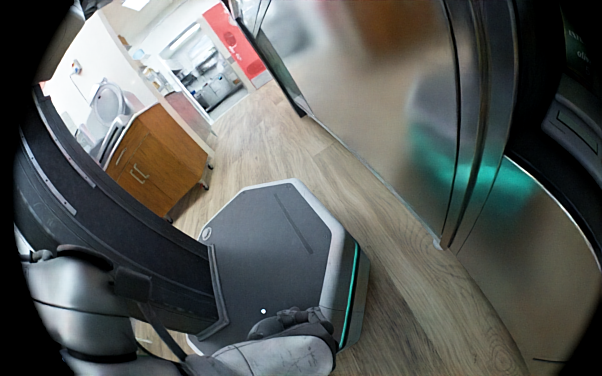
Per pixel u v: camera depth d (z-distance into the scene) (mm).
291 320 179
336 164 843
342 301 289
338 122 522
